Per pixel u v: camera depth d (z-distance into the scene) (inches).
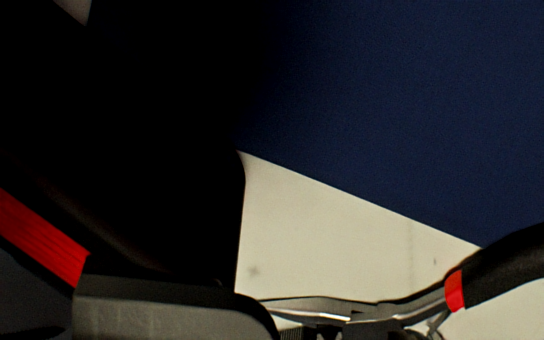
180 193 12.57
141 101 12.86
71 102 12.11
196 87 13.27
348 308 14.83
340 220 14.28
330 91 13.22
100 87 12.52
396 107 13.29
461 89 13.13
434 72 13.03
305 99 13.29
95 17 12.85
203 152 13.16
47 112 11.81
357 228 14.33
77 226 11.56
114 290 6.39
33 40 12.17
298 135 13.56
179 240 12.21
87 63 12.56
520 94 13.14
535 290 14.72
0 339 15.43
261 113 13.42
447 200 13.95
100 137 12.15
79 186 11.62
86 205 11.56
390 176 13.80
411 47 12.88
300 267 14.71
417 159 13.65
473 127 13.39
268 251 14.59
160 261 11.88
